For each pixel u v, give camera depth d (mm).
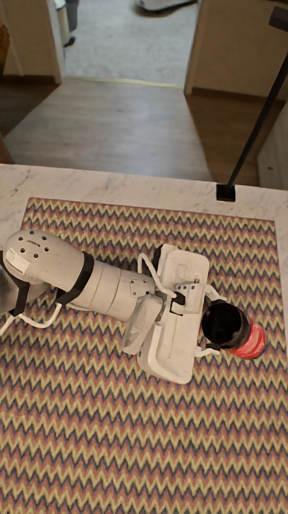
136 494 624
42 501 610
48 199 911
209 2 1638
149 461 652
